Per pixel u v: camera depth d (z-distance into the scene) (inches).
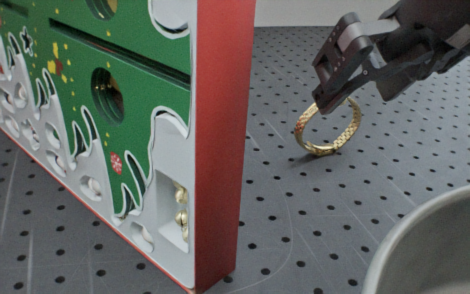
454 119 19.78
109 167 10.68
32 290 9.62
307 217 12.70
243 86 8.07
